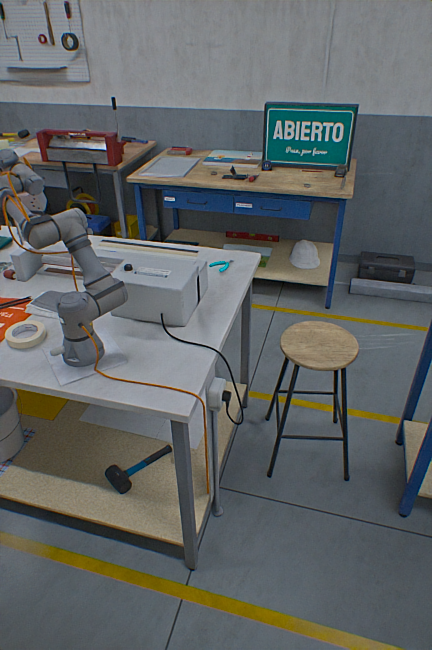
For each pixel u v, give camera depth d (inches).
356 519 76.22
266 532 74.65
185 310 59.99
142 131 145.23
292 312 127.34
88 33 133.31
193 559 67.47
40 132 123.13
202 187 117.08
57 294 67.08
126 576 69.28
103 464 77.68
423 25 111.37
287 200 113.79
